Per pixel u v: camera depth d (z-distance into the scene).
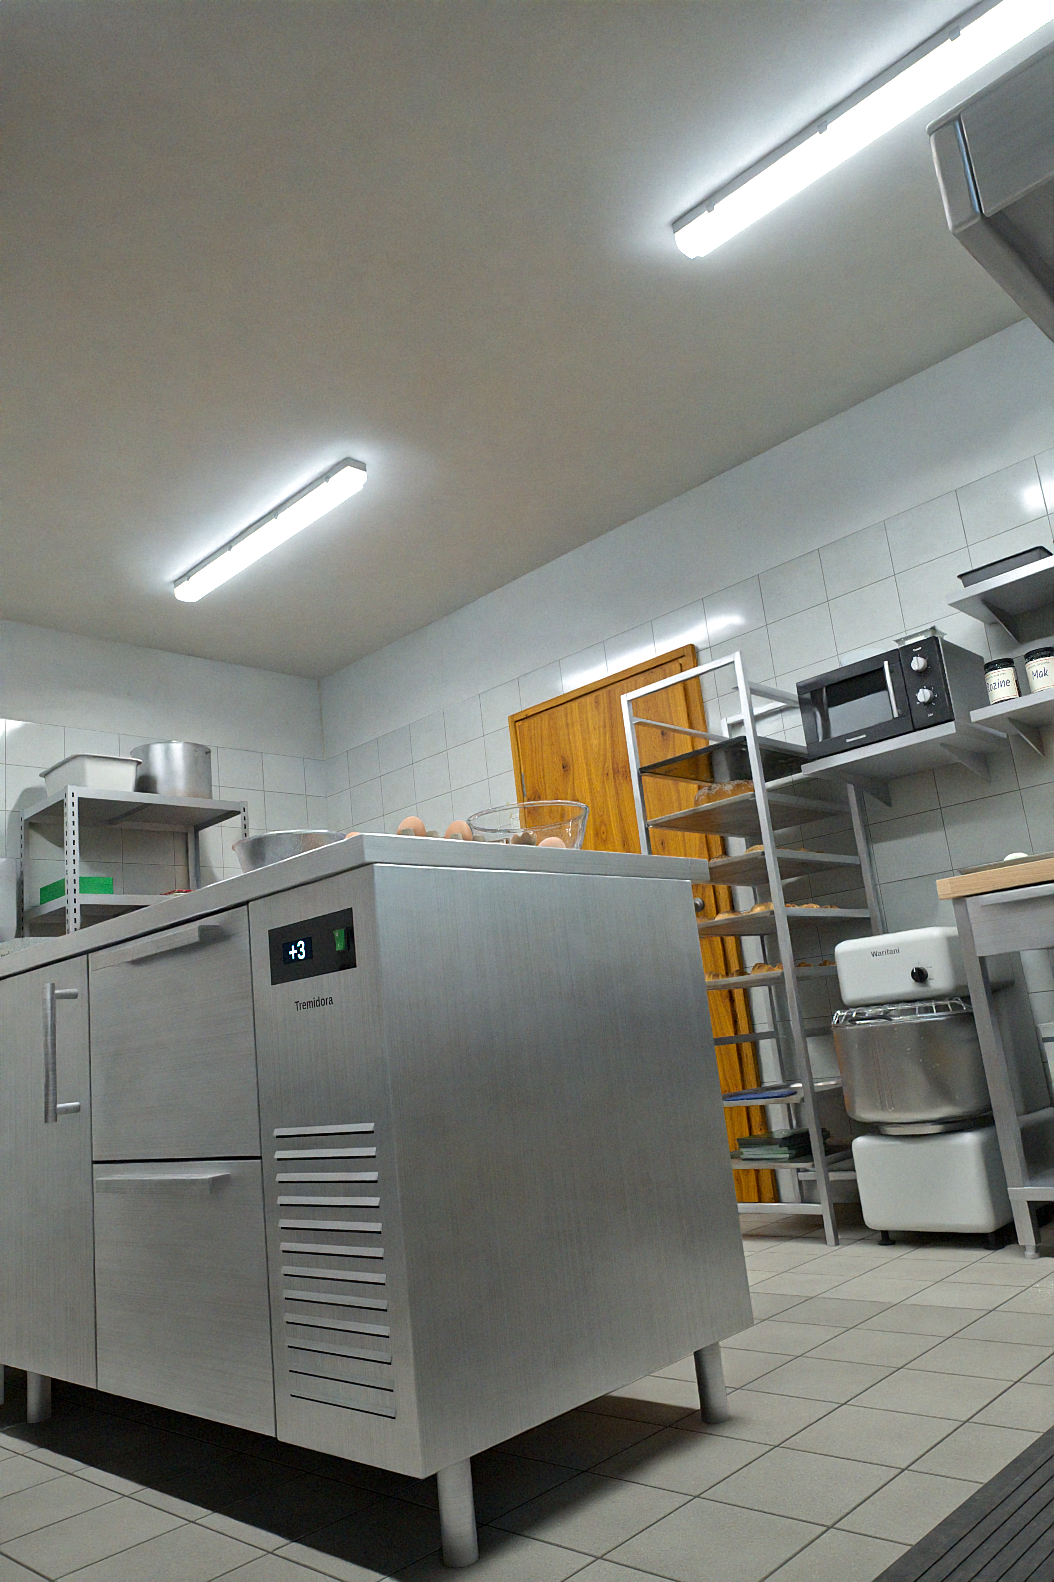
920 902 3.532
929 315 3.399
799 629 3.923
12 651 4.776
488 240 2.876
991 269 0.399
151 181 2.569
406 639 5.467
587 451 3.957
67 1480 1.815
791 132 2.638
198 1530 1.549
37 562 4.311
